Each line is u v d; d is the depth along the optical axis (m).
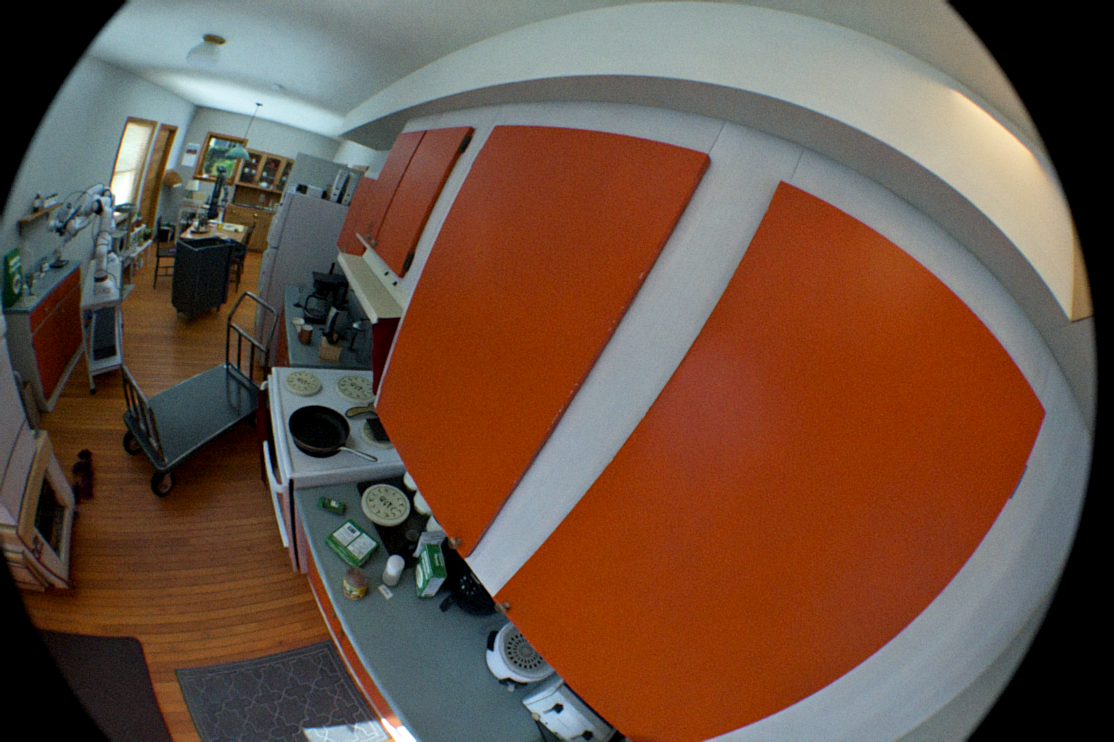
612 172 0.442
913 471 0.179
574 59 0.408
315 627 1.050
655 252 0.406
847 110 0.156
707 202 0.368
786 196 0.281
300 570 1.216
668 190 0.386
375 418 1.421
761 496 0.309
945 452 0.148
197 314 2.212
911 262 0.178
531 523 0.558
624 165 0.428
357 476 1.158
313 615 1.099
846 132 0.176
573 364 0.488
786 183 0.277
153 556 0.639
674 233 0.403
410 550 1.017
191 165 2.446
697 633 0.332
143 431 0.845
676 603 0.360
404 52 0.781
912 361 0.189
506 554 0.598
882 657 0.140
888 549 0.185
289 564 1.251
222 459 1.436
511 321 0.573
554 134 0.518
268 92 1.451
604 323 0.456
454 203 0.715
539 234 0.536
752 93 0.237
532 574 0.529
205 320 2.245
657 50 0.305
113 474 0.666
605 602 0.432
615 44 0.351
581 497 0.474
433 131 0.848
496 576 0.617
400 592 0.863
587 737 0.502
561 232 0.506
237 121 2.633
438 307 0.727
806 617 0.238
